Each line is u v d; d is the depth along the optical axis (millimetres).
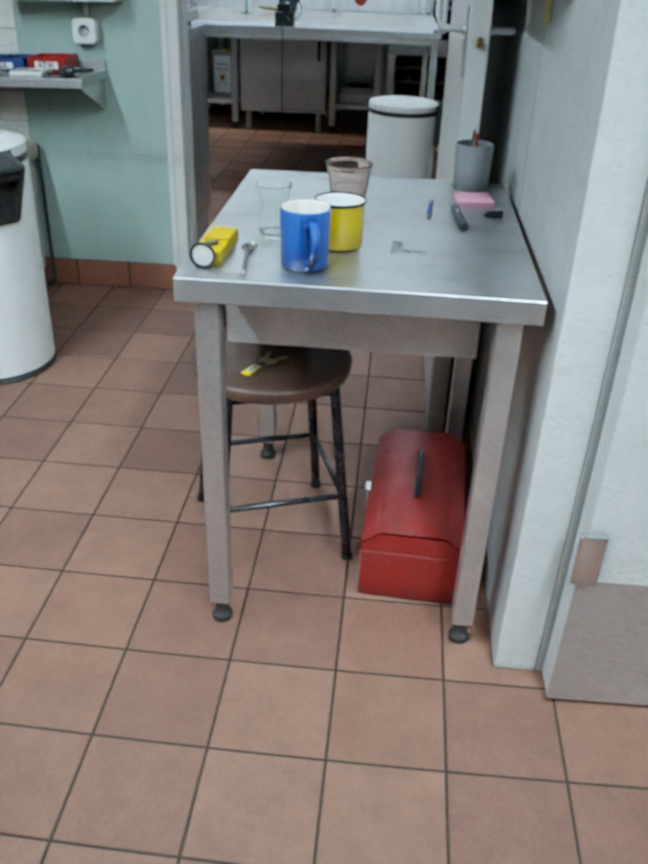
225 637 1628
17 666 1542
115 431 2279
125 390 2481
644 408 1182
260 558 1838
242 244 1401
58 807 1293
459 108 1905
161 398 2446
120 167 2954
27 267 2397
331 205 1339
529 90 1667
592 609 1385
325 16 4712
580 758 1405
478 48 1776
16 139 2281
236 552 1853
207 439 1438
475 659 1598
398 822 1293
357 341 1511
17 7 2699
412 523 1686
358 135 5787
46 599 1703
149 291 3162
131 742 1407
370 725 1456
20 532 1886
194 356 1682
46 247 3142
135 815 1287
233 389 1573
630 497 1263
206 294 1270
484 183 1739
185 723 1446
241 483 2085
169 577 1774
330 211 1266
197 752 1395
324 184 1757
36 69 2641
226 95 5887
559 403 1275
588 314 1195
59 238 3118
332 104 5720
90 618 1659
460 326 1476
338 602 1725
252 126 5949
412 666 1579
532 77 1638
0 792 1310
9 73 2584
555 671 1468
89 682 1517
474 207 1645
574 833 1283
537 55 1592
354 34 4071
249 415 2377
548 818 1304
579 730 1457
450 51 2469
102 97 2799
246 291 1261
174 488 2056
